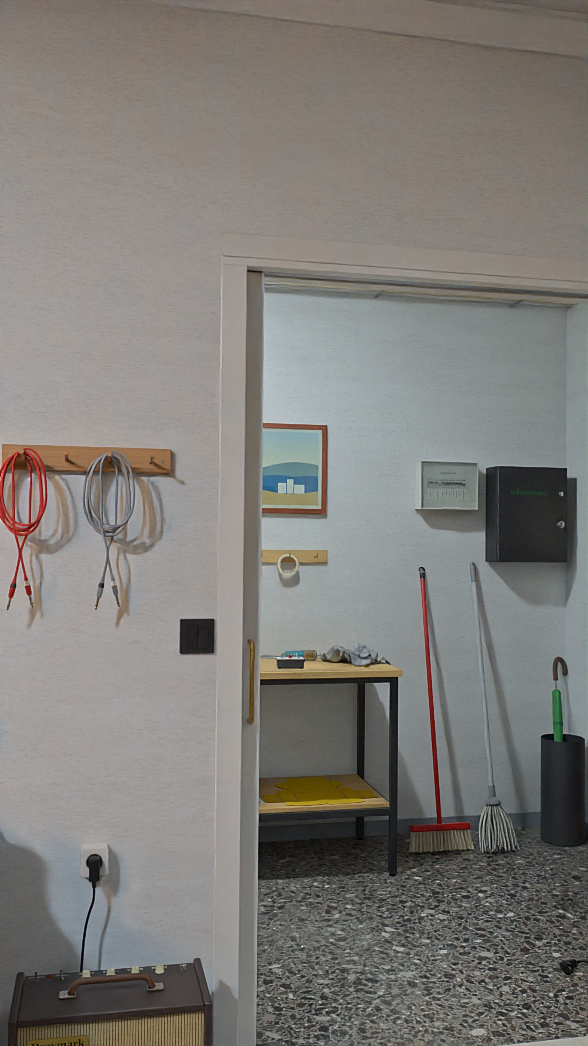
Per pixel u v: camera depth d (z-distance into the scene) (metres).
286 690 4.467
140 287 2.361
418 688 4.603
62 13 2.336
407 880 3.931
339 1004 2.868
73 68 2.339
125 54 2.366
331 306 4.556
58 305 2.318
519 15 2.530
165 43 2.388
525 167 2.586
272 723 4.449
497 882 3.918
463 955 3.219
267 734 4.443
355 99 2.489
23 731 2.278
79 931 2.294
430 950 3.256
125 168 2.360
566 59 2.619
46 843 2.283
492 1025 2.752
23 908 2.268
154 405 2.361
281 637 4.468
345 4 2.452
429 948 3.272
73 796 2.299
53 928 2.282
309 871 4.026
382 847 4.354
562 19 2.551
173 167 2.385
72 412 2.319
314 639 4.501
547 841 4.429
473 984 3.007
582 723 4.594
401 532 4.603
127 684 2.332
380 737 4.557
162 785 2.344
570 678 4.715
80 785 2.303
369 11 2.472
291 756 4.465
